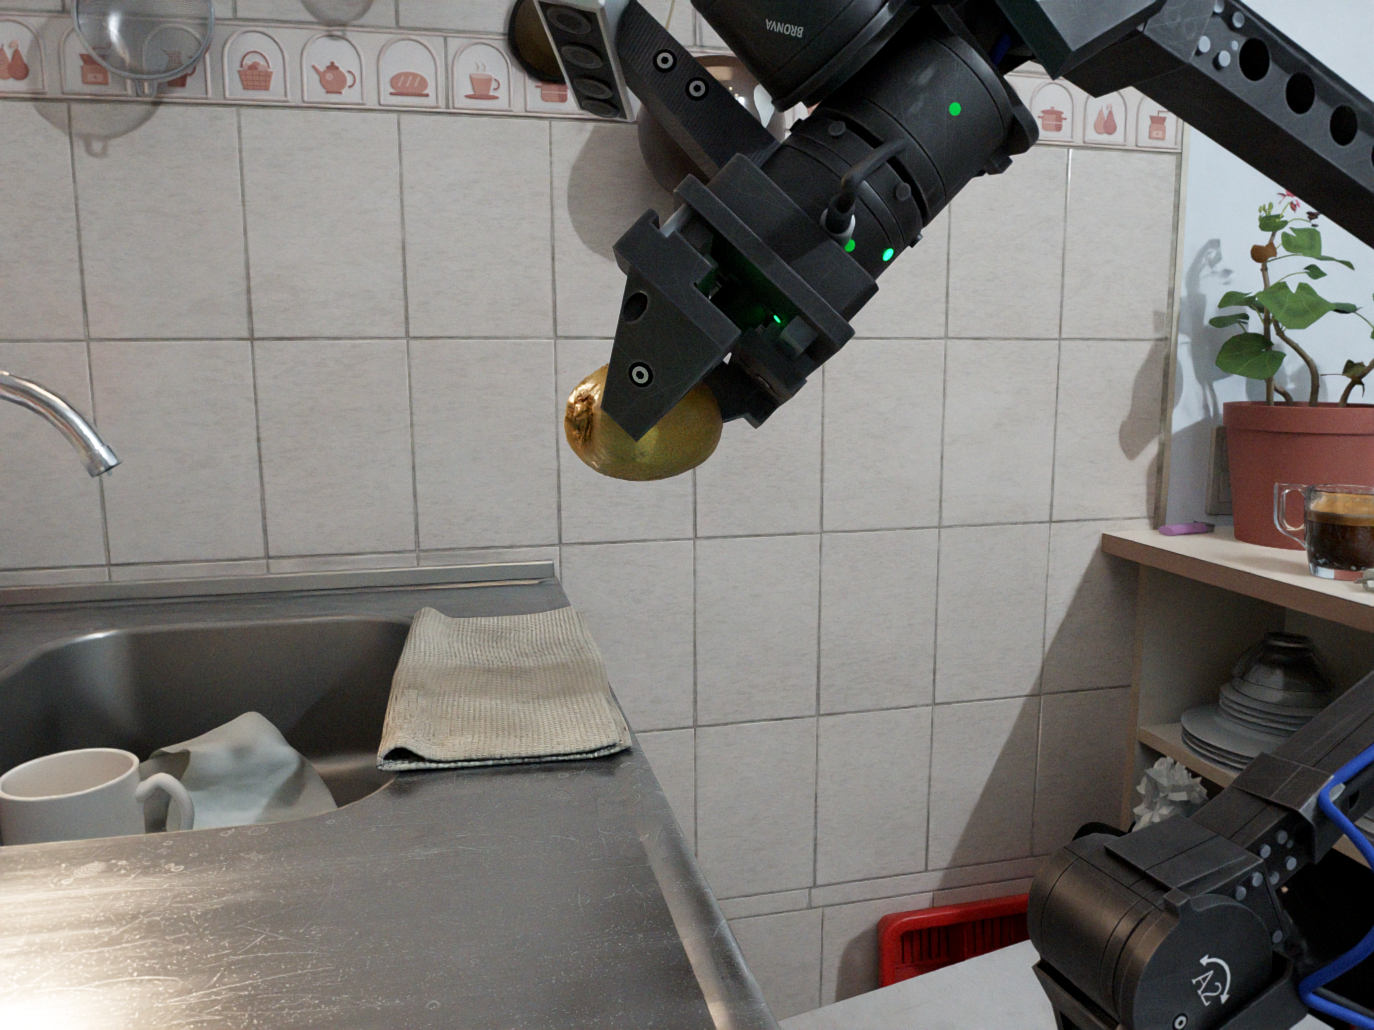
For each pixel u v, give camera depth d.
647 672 1.147
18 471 0.964
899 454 1.179
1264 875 0.418
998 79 0.329
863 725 1.223
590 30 0.325
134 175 0.949
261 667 0.929
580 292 1.065
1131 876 0.428
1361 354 1.316
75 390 0.965
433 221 1.019
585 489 1.098
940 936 1.279
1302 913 0.983
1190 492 1.284
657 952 0.402
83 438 0.707
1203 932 0.397
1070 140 1.167
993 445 1.206
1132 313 1.223
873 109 0.322
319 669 0.941
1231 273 1.249
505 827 0.512
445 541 1.072
